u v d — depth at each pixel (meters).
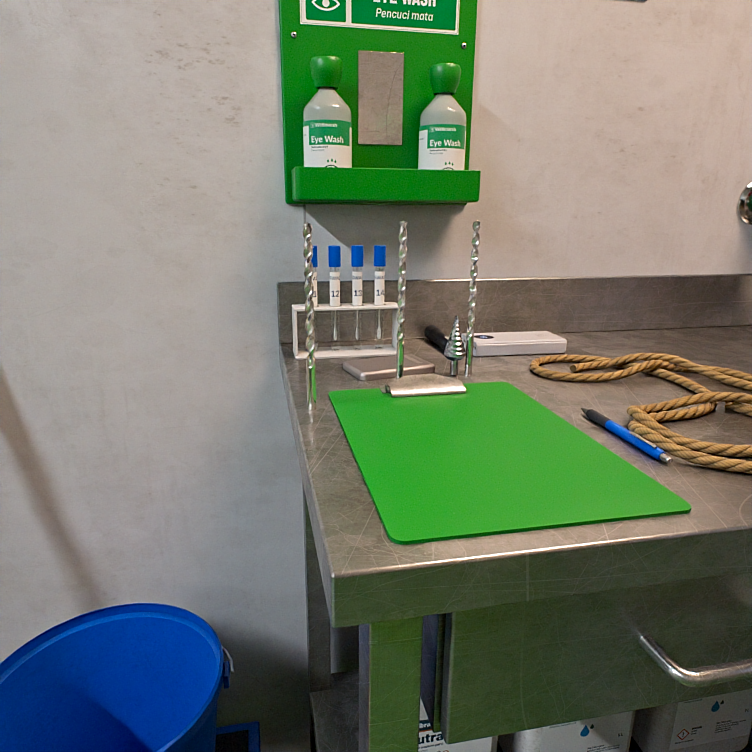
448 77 0.826
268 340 0.949
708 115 0.996
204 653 0.891
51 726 0.879
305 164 0.832
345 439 0.547
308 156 0.821
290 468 1.021
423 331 0.978
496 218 0.970
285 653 1.127
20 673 0.831
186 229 0.877
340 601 0.350
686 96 0.978
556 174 0.970
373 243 0.940
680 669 0.414
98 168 0.830
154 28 0.797
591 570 0.383
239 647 1.102
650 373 0.768
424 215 0.944
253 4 0.813
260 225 0.897
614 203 1.006
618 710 0.465
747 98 1.002
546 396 0.678
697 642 0.462
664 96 0.971
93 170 0.830
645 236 1.035
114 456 0.951
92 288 0.873
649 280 1.038
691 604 0.448
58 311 0.872
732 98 0.996
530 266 1.007
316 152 0.812
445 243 0.964
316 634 1.038
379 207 0.926
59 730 0.890
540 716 0.449
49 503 0.951
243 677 1.123
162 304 0.900
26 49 0.774
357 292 0.848
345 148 0.819
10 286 0.850
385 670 0.410
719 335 1.021
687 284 1.056
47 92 0.792
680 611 0.448
